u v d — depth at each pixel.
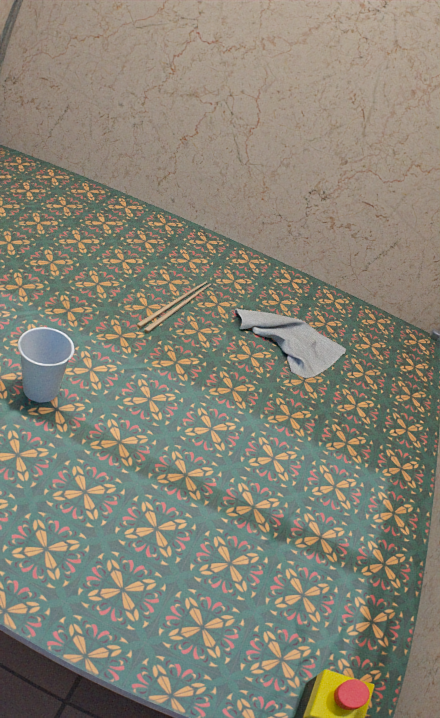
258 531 0.788
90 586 0.648
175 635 0.634
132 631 0.621
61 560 0.661
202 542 0.747
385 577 0.787
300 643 0.672
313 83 1.118
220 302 1.166
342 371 1.123
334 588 0.750
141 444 0.839
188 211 1.370
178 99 1.222
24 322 0.947
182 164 1.308
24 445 0.768
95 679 0.568
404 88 1.064
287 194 1.274
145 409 0.892
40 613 0.598
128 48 1.181
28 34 1.213
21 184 1.284
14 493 0.707
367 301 1.354
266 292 1.247
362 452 0.971
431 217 1.198
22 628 0.574
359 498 0.890
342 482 0.905
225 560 0.737
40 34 1.207
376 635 0.708
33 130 1.366
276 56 1.107
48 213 1.222
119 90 1.247
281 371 1.064
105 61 1.213
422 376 1.200
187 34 1.129
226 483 0.835
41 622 0.590
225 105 1.201
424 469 0.986
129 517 0.741
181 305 1.109
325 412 1.018
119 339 0.992
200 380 0.980
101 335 0.985
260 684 0.613
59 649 0.572
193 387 0.962
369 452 0.976
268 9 1.050
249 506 0.816
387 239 1.258
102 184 1.394
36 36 1.212
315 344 1.153
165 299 1.117
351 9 1.000
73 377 0.893
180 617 0.655
